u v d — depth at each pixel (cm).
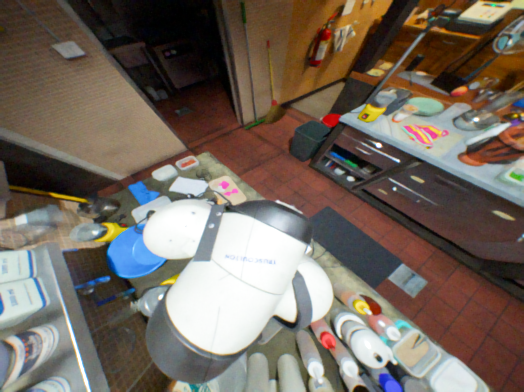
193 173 102.0
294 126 229.4
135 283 71.6
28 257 36.5
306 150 168.9
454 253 131.9
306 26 158.7
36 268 36.3
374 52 111.6
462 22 162.8
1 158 110.3
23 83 90.9
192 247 16.8
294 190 175.7
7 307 28.1
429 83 115.6
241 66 155.9
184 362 10.6
